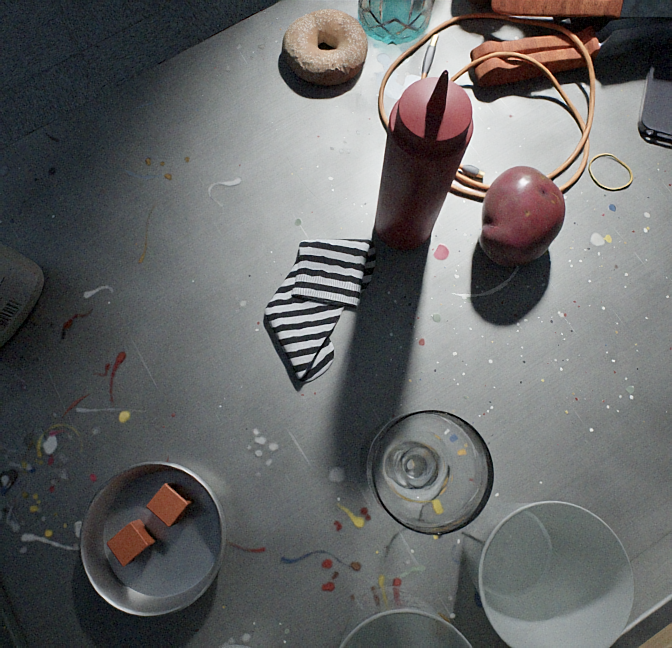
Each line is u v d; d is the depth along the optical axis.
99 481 0.444
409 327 0.469
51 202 0.506
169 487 0.419
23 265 0.450
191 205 0.501
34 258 0.493
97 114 0.528
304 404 0.455
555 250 0.482
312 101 0.524
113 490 0.426
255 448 0.448
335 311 0.471
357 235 0.490
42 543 0.433
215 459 0.446
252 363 0.465
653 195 0.493
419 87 0.323
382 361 0.462
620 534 0.424
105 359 0.469
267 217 0.496
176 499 0.416
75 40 1.605
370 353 0.464
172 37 1.597
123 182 0.509
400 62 0.533
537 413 0.449
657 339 0.461
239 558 0.427
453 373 0.458
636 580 0.386
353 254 0.475
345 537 0.429
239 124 0.520
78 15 1.627
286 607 0.418
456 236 0.487
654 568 0.387
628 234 0.484
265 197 0.501
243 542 0.430
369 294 0.477
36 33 1.616
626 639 0.339
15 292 0.445
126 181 0.509
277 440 0.449
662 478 0.433
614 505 0.429
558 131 0.510
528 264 0.480
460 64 0.531
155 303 0.480
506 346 0.463
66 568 0.428
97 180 0.510
